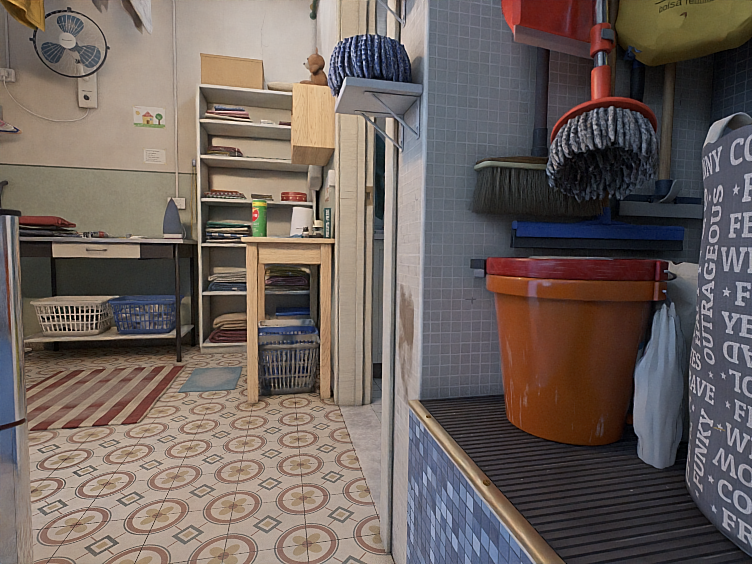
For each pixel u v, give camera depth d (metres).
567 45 0.765
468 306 0.835
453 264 0.821
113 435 1.644
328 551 1.026
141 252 2.630
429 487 0.708
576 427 0.625
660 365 0.568
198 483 1.316
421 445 0.749
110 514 1.157
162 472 1.378
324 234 2.031
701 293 0.477
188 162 3.125
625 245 0.866
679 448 0.632
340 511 1.184
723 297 0.434
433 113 0.791
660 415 0.563
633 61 0.856
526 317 0.638
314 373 2.158
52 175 2.934
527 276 0.617
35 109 2.884
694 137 0.930
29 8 2.005
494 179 0.776
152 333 2.777
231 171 3.180
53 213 2.951
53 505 1.194
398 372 0.965
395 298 0.989
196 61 3.090
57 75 2.900
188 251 2.973
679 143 0.922
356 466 1.433
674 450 0.580
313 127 2.071
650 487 0.527
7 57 2.822
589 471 0.564
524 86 0.829
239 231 2.964
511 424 0.710
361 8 1.867
